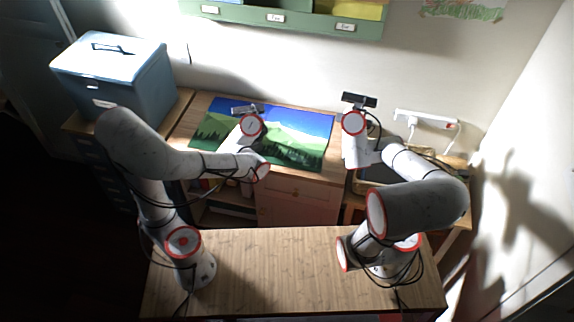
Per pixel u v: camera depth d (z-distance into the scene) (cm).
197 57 170.2
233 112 139.8
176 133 162.9
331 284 130.2
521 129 128.9
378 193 79.7
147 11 158.2
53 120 220.8
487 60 137.1
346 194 158.5
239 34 155.4
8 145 262.2
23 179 242.5
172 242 117.5
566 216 94.5
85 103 159.4
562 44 112.5
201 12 144.9
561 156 101.8
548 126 111.5
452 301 163.5
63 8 168.3
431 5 127.3
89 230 217.9
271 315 125.8
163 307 125.2
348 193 158.9
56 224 220.6
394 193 79.5
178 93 180.6
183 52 169.4
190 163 94.9
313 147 156.7
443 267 185.0
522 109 131.1
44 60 183.4
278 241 141.1
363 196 157.8
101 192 235.6
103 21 168.1
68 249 210.0
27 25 167.6
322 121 167.1
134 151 87.3
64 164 250.7
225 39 159.0
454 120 158.3
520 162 125.0
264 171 123.4
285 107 173.1
